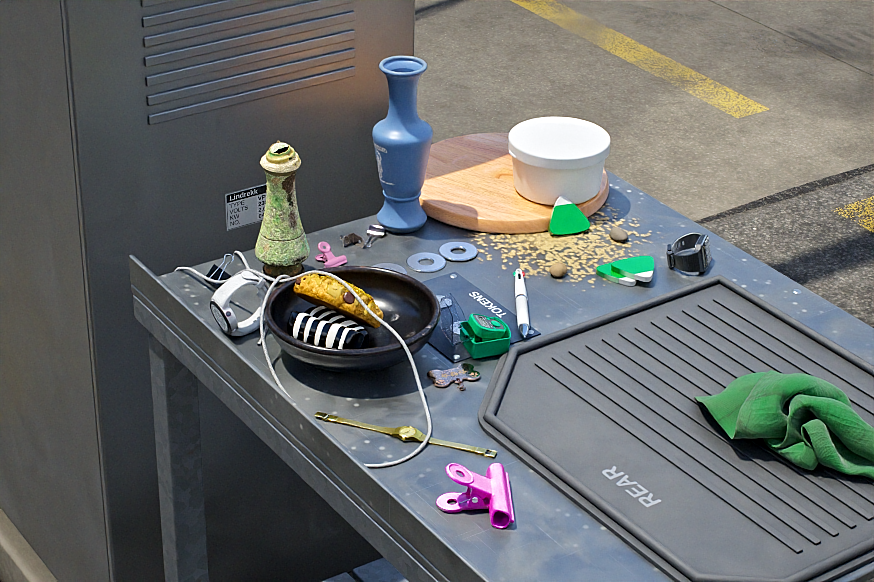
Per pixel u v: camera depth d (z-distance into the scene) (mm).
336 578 2439
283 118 2311
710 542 1676
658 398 1882
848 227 3891
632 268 2097
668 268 2128
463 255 2141
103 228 2232
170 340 2026
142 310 2072
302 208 2385
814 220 3916
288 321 1911
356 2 2299
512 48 4708
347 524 2665
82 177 2187
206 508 2505
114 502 2414
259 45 2247
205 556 2239
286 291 1977
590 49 4709
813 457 1761
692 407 1868
